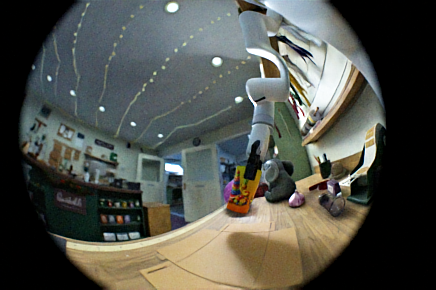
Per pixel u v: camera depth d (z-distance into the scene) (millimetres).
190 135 3101
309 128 447
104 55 715
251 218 248
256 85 256
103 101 1423
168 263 71
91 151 1757
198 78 1419
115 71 1008
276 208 258
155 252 96
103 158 2022
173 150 3583
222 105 2011
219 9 538
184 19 639
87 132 1843
